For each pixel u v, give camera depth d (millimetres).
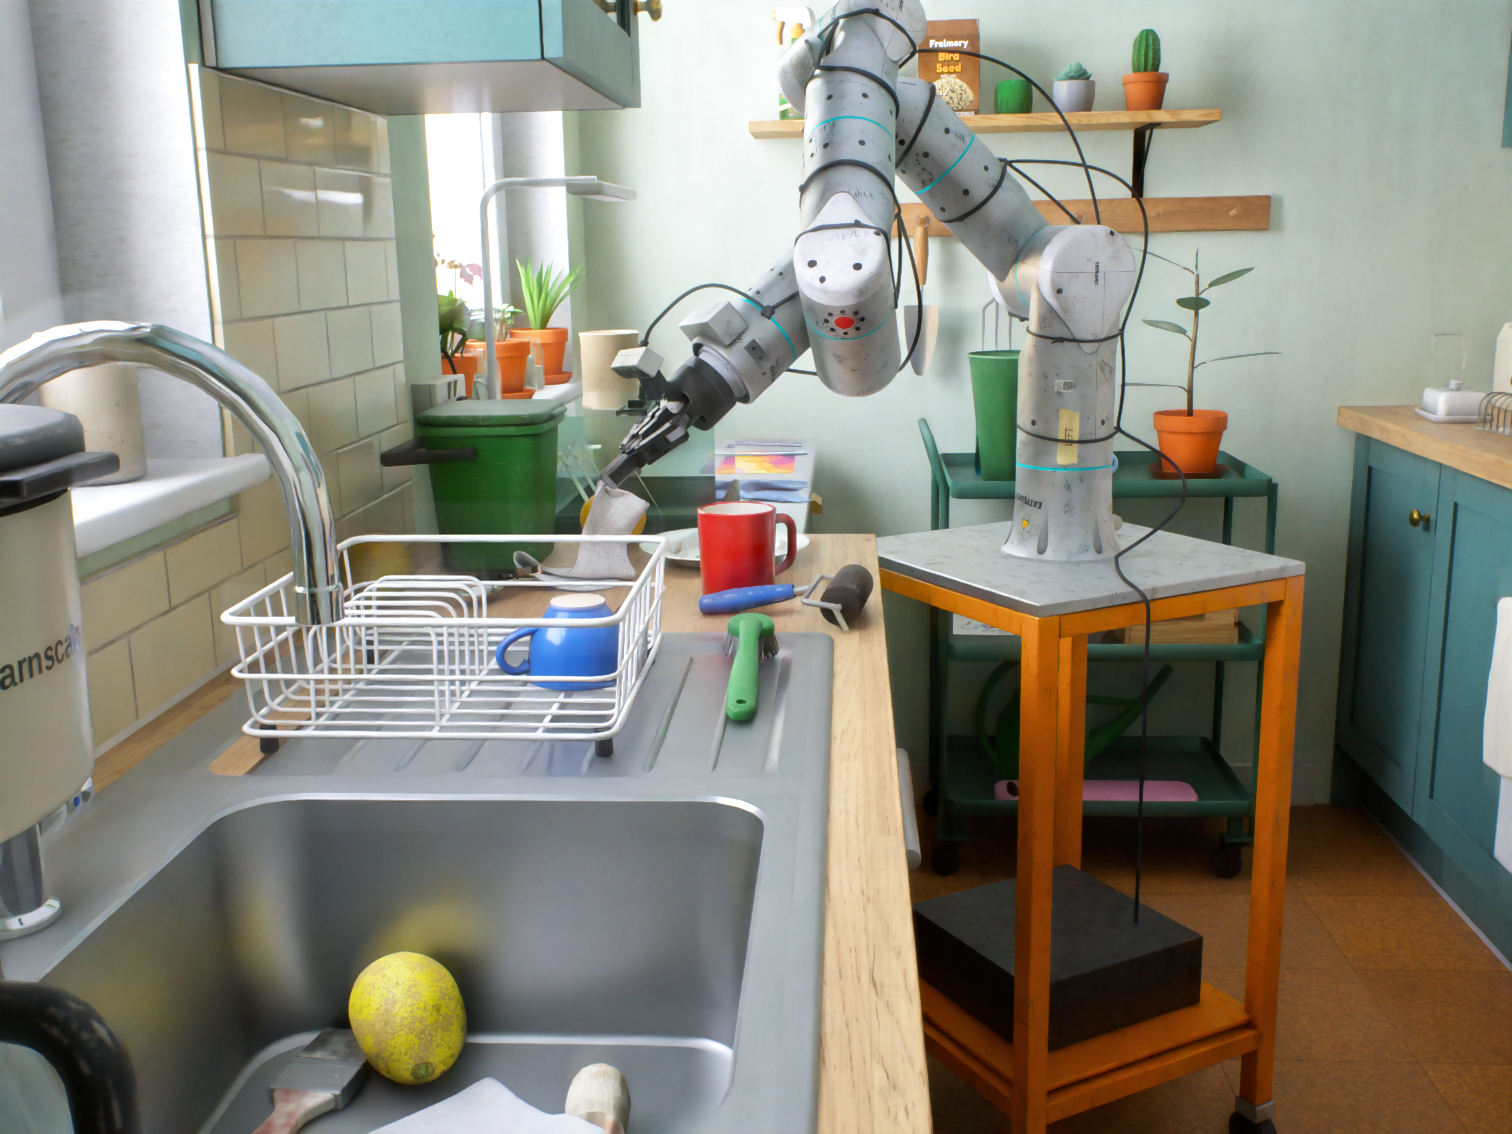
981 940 2044
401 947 1018
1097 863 3071
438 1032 944
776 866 874
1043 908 1791
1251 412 3191
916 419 3241
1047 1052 1839
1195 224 3097
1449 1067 2298
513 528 1689
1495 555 2516
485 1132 906
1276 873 1976
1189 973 2046
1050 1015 1937
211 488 1254
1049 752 1749
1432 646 2768
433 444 1671
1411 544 2891
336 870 1013
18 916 805
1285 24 3018
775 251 3183
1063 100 2958
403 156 1901
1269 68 3038
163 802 996
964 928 2081
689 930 1002
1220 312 3149
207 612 1294
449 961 1017
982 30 3058
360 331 1703
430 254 2022
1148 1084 1938
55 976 776
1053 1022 1942
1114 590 1762
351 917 1017
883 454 3263
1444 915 2808
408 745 1121
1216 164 3085
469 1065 990
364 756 1099
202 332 1325
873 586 1593
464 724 1087
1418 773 2840
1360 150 3061
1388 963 2628
